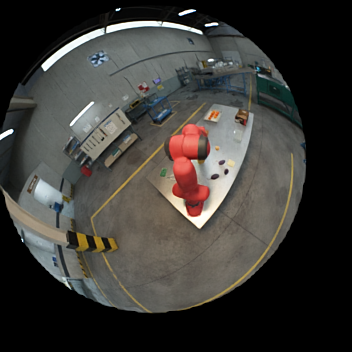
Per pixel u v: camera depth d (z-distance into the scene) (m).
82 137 4.091
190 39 3.614
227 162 0.853
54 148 3.232
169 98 5.218
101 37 1.515
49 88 1.725
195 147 0.355
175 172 0.406
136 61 3.605
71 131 3.592
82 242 0.944
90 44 1.550
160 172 1.224
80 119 3.657
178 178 0.412
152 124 3.974
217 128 1.177
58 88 2.113
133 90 4.524
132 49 2.985
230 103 2.541
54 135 3.021
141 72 4.155
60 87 2.164
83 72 2.510
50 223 1.429
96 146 2.621
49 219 1.509
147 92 5.014
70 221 2.451
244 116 1.001
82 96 3.184
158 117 3.648
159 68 4.506
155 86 5.068
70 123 3.399
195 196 0.520
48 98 1.973
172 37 3.151
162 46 3.529
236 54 3.381
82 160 4.528
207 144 0.339
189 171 0.379
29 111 1.336
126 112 4.746
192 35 3.287
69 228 2.110
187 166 0.382
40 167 2.506
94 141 2.524
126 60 3.308
